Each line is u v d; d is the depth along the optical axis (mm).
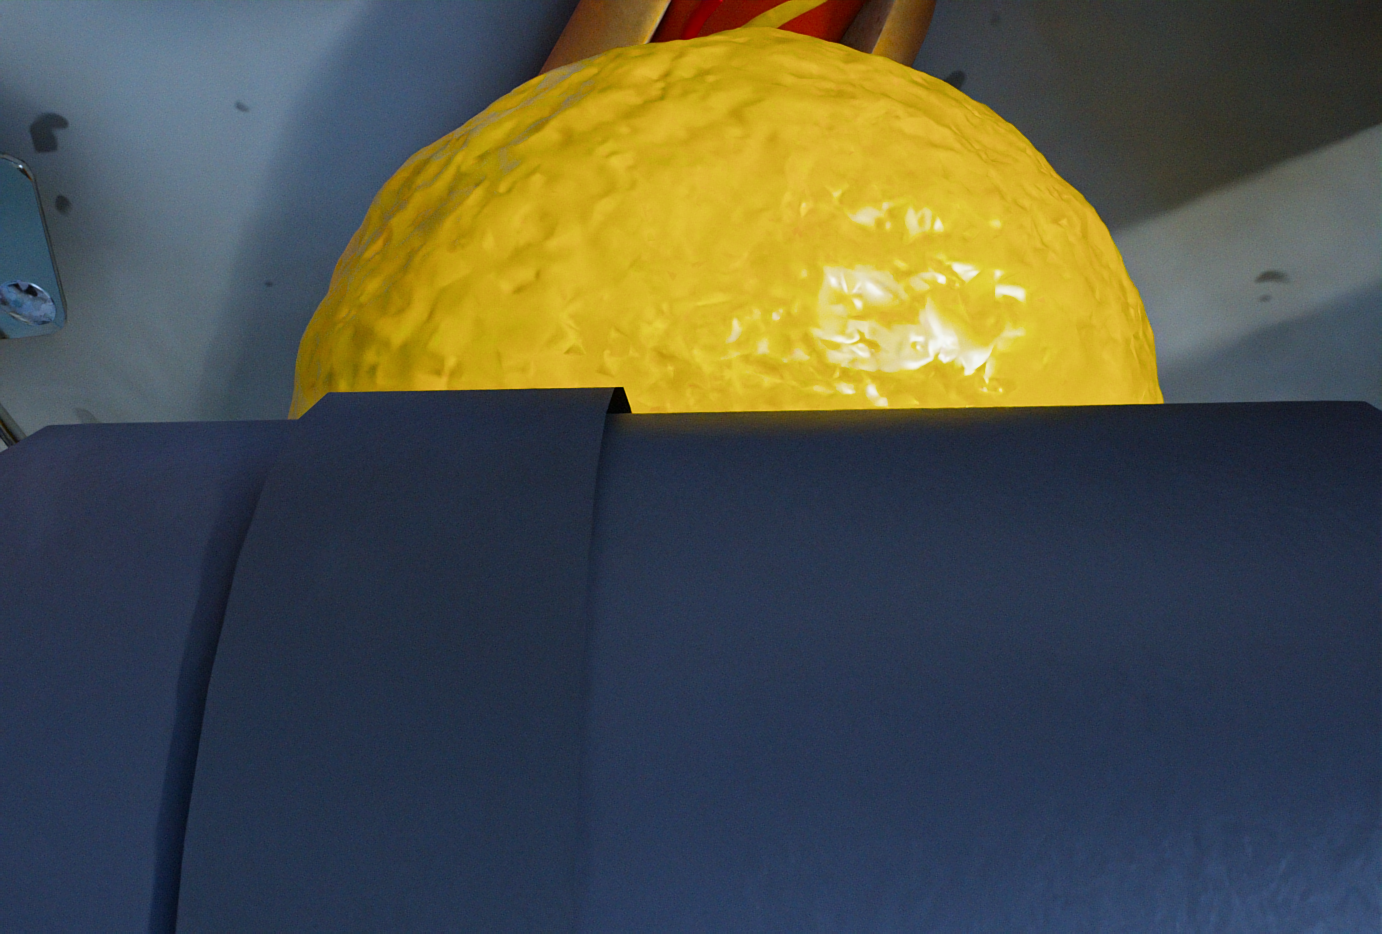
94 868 57
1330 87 259
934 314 118
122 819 57
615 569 63
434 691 58
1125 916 55
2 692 60
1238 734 57
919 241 119
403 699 58
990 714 58
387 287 126
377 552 62
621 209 118
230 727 58
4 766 59
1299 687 58
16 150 308
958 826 56
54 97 299
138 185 310
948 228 120
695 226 118
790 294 116
